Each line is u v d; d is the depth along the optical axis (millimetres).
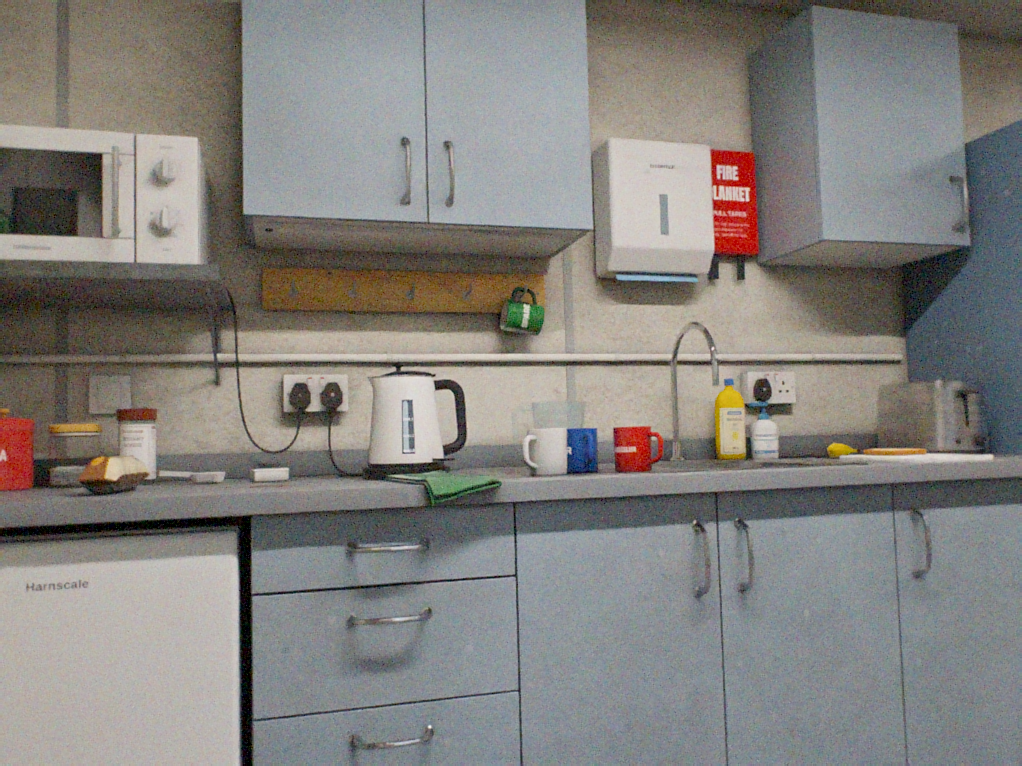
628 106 2284
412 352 2080
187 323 1942
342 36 1777
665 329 2272
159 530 1423
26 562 1309
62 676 1312
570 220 1891
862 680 1700
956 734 1753
